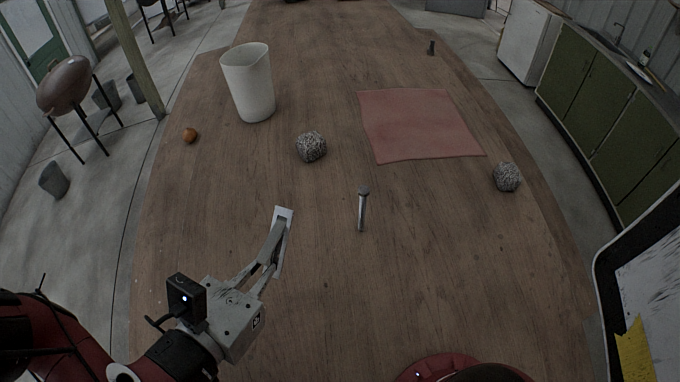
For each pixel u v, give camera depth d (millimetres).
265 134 736
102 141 1912
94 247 1317
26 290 1045
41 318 117
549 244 535
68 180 1662
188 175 1051
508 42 2183
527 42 1913
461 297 486
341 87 852
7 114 1432
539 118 1954
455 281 505
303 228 577
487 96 1338
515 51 2126
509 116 1939
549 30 1656
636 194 1075
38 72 1850
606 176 1348
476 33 2912
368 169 662
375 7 1335
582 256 1250
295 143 658
